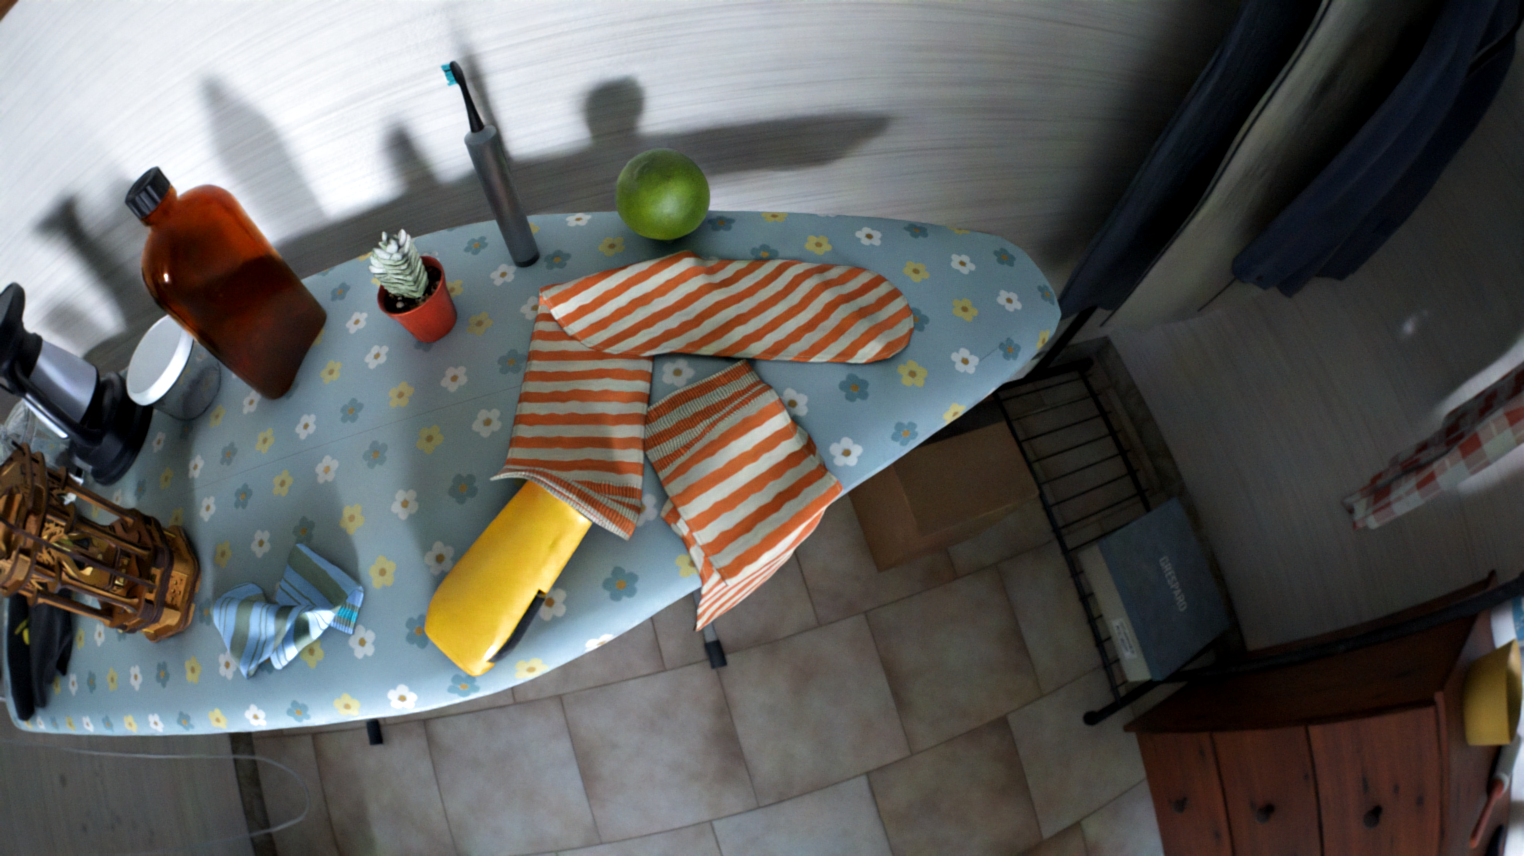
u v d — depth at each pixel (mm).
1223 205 512
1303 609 856
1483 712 218
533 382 384
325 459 361
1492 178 237
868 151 641
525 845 963
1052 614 1177
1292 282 531
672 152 384
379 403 379
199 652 294
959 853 964
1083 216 863
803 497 346
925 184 718
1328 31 250
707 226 448
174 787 671
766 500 349
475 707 1081
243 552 329
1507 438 187
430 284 374
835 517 1270
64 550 178
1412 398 538
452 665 310
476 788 1008
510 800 1003
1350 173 303
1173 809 814
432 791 996
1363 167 286
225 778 841
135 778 574
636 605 332
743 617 1179
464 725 1063
